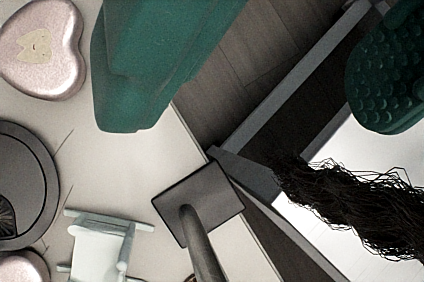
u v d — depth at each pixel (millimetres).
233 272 361
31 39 304
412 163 492
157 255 354
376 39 129
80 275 312
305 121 1248
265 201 498
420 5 112
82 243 312
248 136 1021
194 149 354
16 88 307
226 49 1217
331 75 1252
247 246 361
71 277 312
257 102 1231
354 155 484
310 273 1268
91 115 344
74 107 342
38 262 322
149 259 353
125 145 348
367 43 132
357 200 164
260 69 1229
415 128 491
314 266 1269
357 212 168
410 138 491
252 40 1223
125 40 69
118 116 90
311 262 1267
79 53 323
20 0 333
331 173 195
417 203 115
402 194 133
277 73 1234
